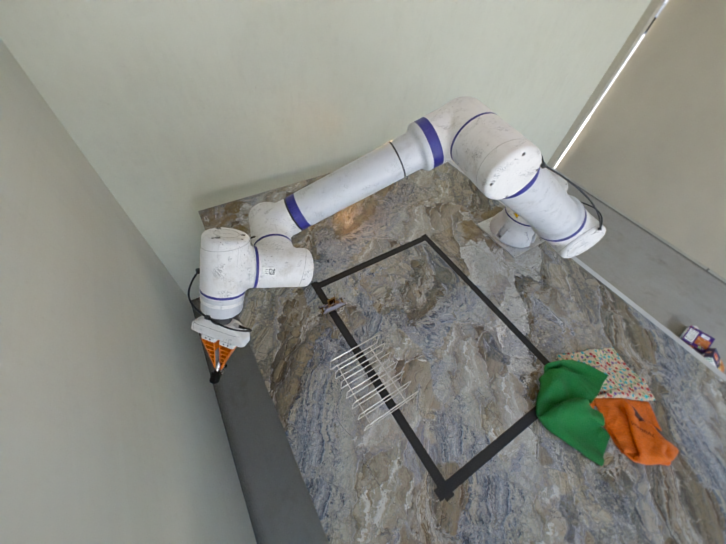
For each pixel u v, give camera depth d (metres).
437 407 0.842
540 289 1.131
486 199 1.457
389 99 1.513
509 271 1.177
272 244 0.704
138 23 0.872
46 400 0.454
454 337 0.982
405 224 1.307
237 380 1.566
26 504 0.358
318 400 0.834
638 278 2.202
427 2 1.257
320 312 1.008
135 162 1.134
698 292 2.155
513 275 1.165
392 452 0.767
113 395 0.636
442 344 0.964
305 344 0.934
